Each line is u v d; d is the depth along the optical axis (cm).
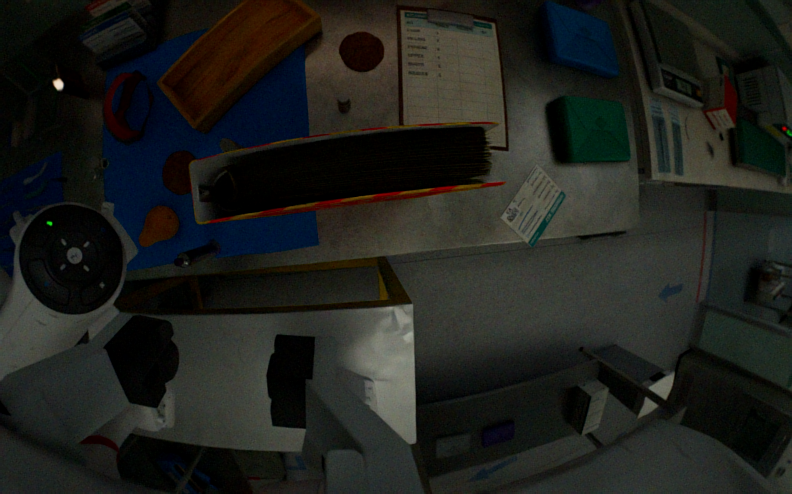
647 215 163.8
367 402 61.2
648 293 174.7
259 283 139.9
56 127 39.0
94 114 40.9
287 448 65.5
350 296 146.5
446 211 53.9
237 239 49.9
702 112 61.6
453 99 50.4
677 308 184.5
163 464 84.2
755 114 56.6
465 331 157.3
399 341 63.9
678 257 175.4
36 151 38.6
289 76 46.5
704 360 170.4
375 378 64.7
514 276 155.8
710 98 57.4
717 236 182.8
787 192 83.1
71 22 32.1
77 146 41.3
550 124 53.7
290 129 48.2
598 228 58.8
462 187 22.2
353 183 22.3
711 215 177.2
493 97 51.1
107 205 43.5
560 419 156.0
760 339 117.2
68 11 31.8
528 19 49.4
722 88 51.9
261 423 63.4
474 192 54.0
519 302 158.8
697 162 63.7
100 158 43.0
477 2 47.7
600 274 164.3
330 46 46.4
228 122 46.3
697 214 173.2
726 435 117.7
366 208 52.1
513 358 164.7
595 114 50.2
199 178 20.6
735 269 198.0
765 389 99.1
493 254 152.2
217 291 137.7
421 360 156.8
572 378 150.8
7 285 8.5
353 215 52.0
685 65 50.7
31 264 8.0
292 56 45.7
